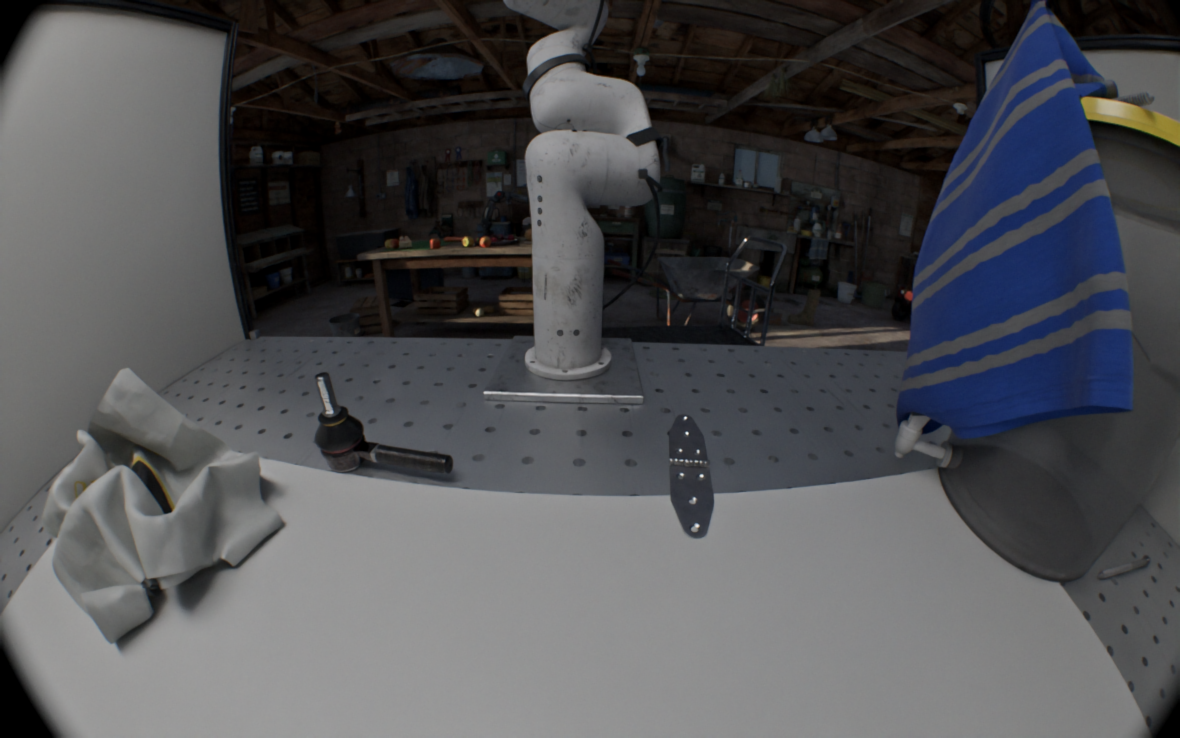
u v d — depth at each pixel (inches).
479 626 7.70
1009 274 7.30
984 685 4.22
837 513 11.30
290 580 7.53
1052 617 4.73
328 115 128.98
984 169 7.59
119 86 6.30
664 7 69.12
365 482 11.94
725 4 63.51
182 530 5.63
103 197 8.26
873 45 63.28
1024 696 3.20
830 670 6.27
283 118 141.68
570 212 16.60
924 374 11.23
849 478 13.01
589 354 19.97
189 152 14.75
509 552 10.02
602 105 16.90
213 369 18.82
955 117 127.83
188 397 15.10
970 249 8.56
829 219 202.50
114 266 10.34
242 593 6.51
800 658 6.76
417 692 5.78
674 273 116.72
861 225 203.02
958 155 9.26
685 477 13.34
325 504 10.58
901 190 192.91
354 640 6.56
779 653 6.99
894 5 41.49
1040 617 5.01
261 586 6.98
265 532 8.41
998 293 7.76
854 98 142.57
